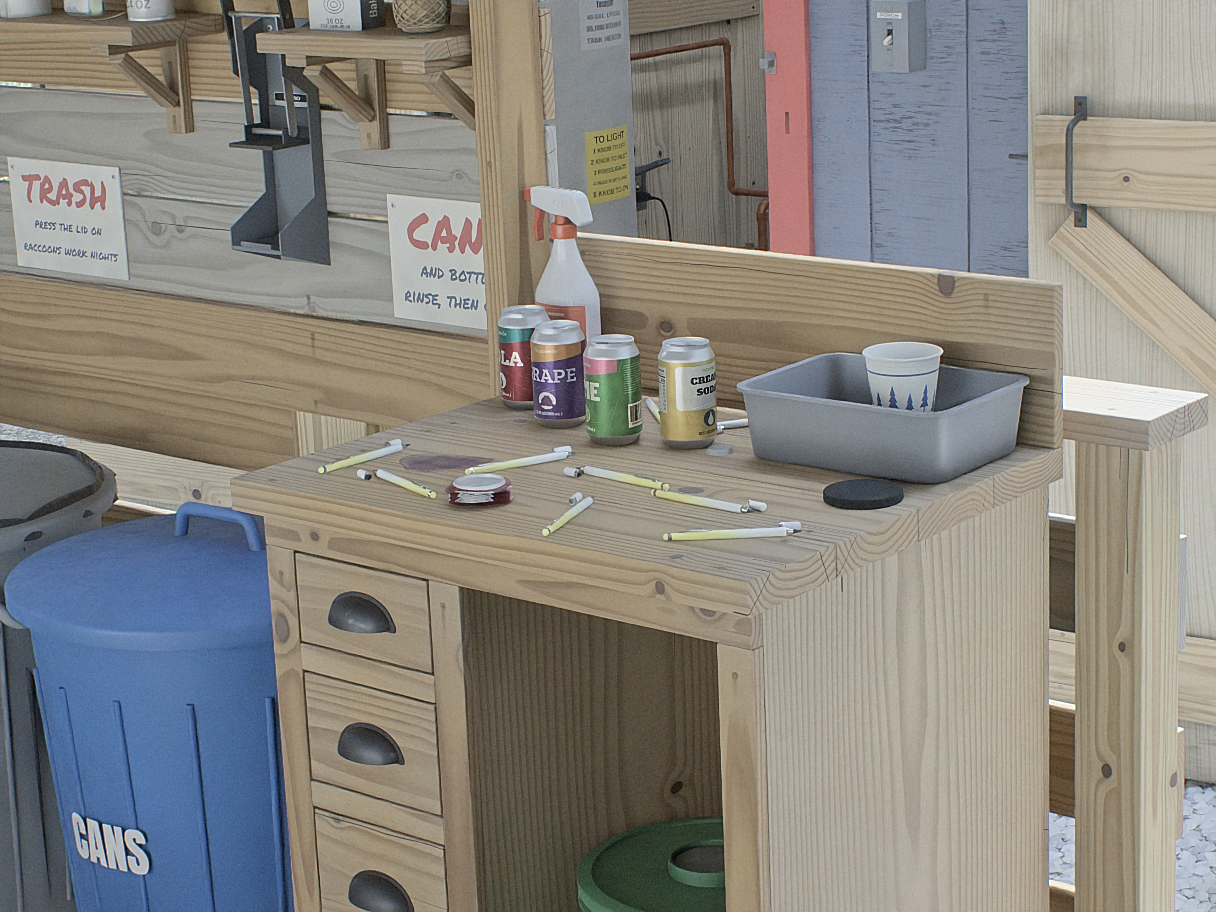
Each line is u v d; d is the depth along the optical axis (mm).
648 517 2852
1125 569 3084
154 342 4019
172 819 3384
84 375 4368
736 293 3292
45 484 3892
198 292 3930
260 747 3358
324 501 2987
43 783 3893
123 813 3408
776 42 4795
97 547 3558
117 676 3339
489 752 3023
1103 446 3066
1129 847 3166
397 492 2992
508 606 3015
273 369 3864
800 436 3008
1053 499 4468
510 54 3362
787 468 3020
